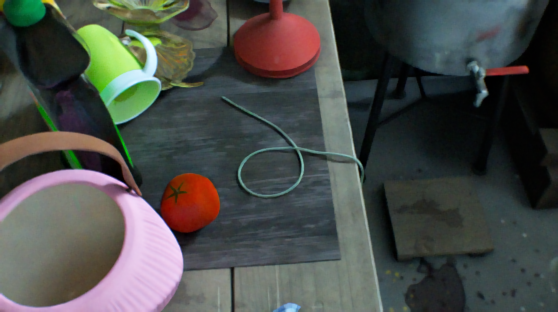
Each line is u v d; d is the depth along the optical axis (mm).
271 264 605
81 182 493
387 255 1563
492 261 1544
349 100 1899
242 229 629
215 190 611
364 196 1676
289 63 752
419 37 1194
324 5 851
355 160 680
